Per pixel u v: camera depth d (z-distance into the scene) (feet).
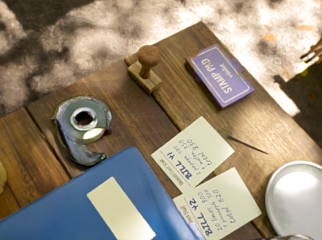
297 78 5.026
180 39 1.612
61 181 1.197
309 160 1.434
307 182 1.368
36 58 4.333
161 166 1.290
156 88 1.434
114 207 0.920
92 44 4.604
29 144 1.237
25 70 4.223
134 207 0.930
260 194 1.318
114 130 1.327
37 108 1.309
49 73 4.268
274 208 1.288
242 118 1.468
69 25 4.680
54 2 4.820
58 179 1.199
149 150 1.316
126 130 1.337
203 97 1.481
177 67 1.531
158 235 0.909
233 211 1.260
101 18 4.847
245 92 1.460
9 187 1.155
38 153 1.228
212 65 1.496
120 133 1.326
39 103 1.320
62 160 1.233
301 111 4.751
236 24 5.311
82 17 4.789
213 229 1.215
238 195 1.293
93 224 0.891
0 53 4.268
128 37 4.779
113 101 1.386
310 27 5.601
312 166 1.370
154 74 1.425
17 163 1.197
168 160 1.307
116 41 4.705
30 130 1.262
